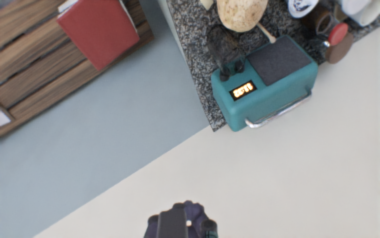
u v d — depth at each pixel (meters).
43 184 0.810
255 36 0.625
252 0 0.432
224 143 0.656
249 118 0.566
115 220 0.649
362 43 0.669
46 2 0.750
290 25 0.649
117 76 0.980
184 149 0.690
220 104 0.605
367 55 0.645
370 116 0.561
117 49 0.839
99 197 0.705
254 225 0.527
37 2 0.741
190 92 0.796
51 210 0.741
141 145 0.751
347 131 0.562
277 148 0.598
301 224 0.498
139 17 0.893
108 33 0.791
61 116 0.970
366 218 0.466
